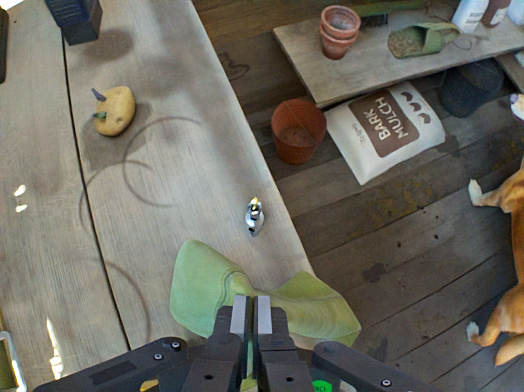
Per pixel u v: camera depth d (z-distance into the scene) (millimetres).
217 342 129
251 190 418
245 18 949
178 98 463
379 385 101
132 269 388
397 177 1335
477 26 975
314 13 1015
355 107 1331
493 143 1382
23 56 506
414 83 1487
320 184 1331
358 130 1300
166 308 374
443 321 1140
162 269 388
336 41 827
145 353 118
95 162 434
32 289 379
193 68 479
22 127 457
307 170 1351
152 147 439
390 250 1240
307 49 925
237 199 414
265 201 413
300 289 357
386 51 924
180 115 454
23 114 464
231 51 1050
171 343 124
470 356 1092
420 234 1256
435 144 1339
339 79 890
